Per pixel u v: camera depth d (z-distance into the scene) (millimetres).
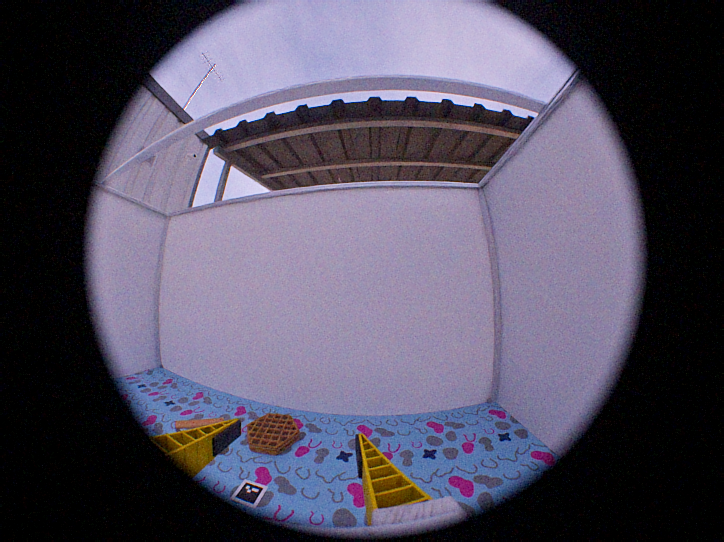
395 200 757
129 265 576
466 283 678
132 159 362
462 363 619
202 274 749
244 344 678
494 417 467
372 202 761
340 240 738
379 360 644
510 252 576
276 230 764
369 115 870
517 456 270
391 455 385
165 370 645
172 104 1344
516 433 355
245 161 1165
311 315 689
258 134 890
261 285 722
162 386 504
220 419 378
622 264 182
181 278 754
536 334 424
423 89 338
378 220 745
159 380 537
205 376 651
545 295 405
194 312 715
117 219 500
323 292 704
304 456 370
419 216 739
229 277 737
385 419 571
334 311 688
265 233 765
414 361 635
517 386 460
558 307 353
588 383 215
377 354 649
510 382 501
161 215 782
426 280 690
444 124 839
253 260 745
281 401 624
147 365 583
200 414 436
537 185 414
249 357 666
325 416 588
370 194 769
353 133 1008
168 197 1641
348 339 665
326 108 779
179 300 732
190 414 415
